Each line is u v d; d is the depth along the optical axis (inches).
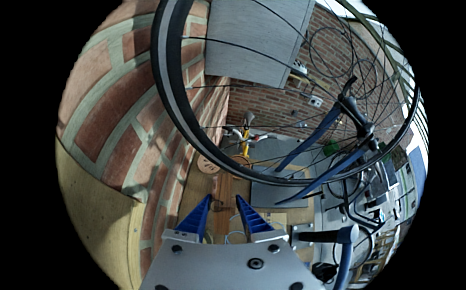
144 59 3.73
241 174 12.71
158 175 8.28
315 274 21.32
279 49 10.67
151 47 2.78
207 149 9.26
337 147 66.83
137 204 4.33
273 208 15.37
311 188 9.36
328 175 7.54
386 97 28.37
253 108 62.31
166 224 9.36
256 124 71.61
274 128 72.79
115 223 2.23
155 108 6.59
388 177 48.20
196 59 10.52
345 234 5.69
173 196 11.63
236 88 53.20
